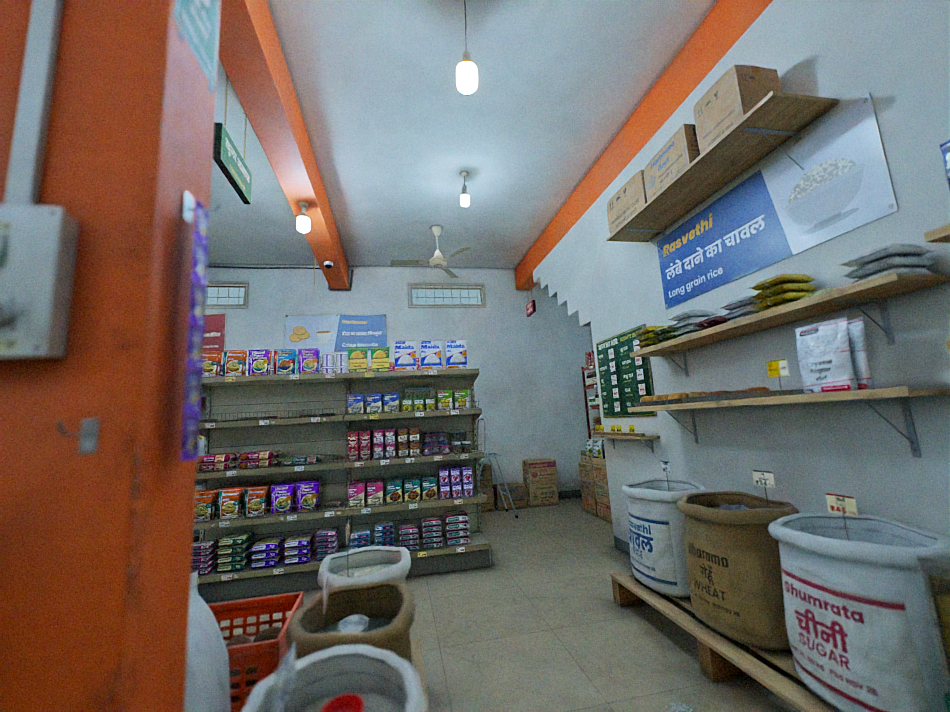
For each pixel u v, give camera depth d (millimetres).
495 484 5384
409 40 2365
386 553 1754
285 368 3131
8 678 532
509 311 5930
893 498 1496
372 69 2543
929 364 1385
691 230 2463
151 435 642
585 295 3854
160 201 684
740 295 2133
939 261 1353
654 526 2176
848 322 1490
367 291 5591
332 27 2262
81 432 591
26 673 537
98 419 598
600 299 3577
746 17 2055
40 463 578
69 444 589
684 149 2072
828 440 1716
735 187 2140
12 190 617
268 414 3358
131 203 660
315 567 2912
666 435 2746
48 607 552
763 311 1728
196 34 826
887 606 1167
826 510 1731
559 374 5908
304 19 2209
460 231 4780
